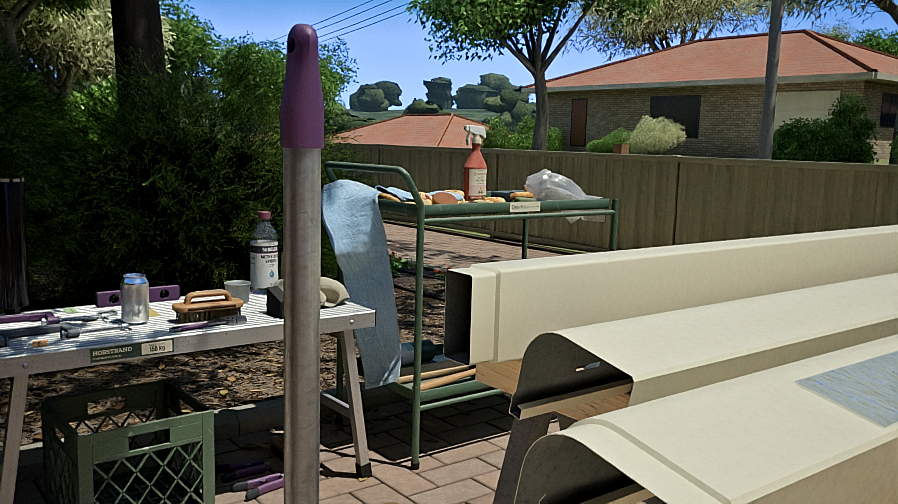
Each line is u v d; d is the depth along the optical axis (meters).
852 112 20.571
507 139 35.536
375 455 2.539
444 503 2.217
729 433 0.446
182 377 3.140
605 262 0.928
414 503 2.216
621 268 0.946
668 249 1.033
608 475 0.518
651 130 28.725
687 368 0.617
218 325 2.054
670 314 0.720
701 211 6.243
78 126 3.684
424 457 2.534
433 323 4.175
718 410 0.471
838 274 1.263
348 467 2.442
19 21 14.196
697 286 1.042
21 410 1.777
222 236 3.628
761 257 1.124
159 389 2.312
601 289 0.929
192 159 3.565
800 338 0.717
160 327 2.019
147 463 2.429
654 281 0.986
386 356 2.580
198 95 3.799
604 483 0.522
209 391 2.981
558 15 23.225
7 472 1.776
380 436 2.704
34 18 16.317
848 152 20.246
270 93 36.937
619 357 0.609
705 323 0.711
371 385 2.599
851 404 0.509
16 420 1.774
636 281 0.966
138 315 2.026
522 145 34.700
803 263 1.195
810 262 1.207
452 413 2.945
